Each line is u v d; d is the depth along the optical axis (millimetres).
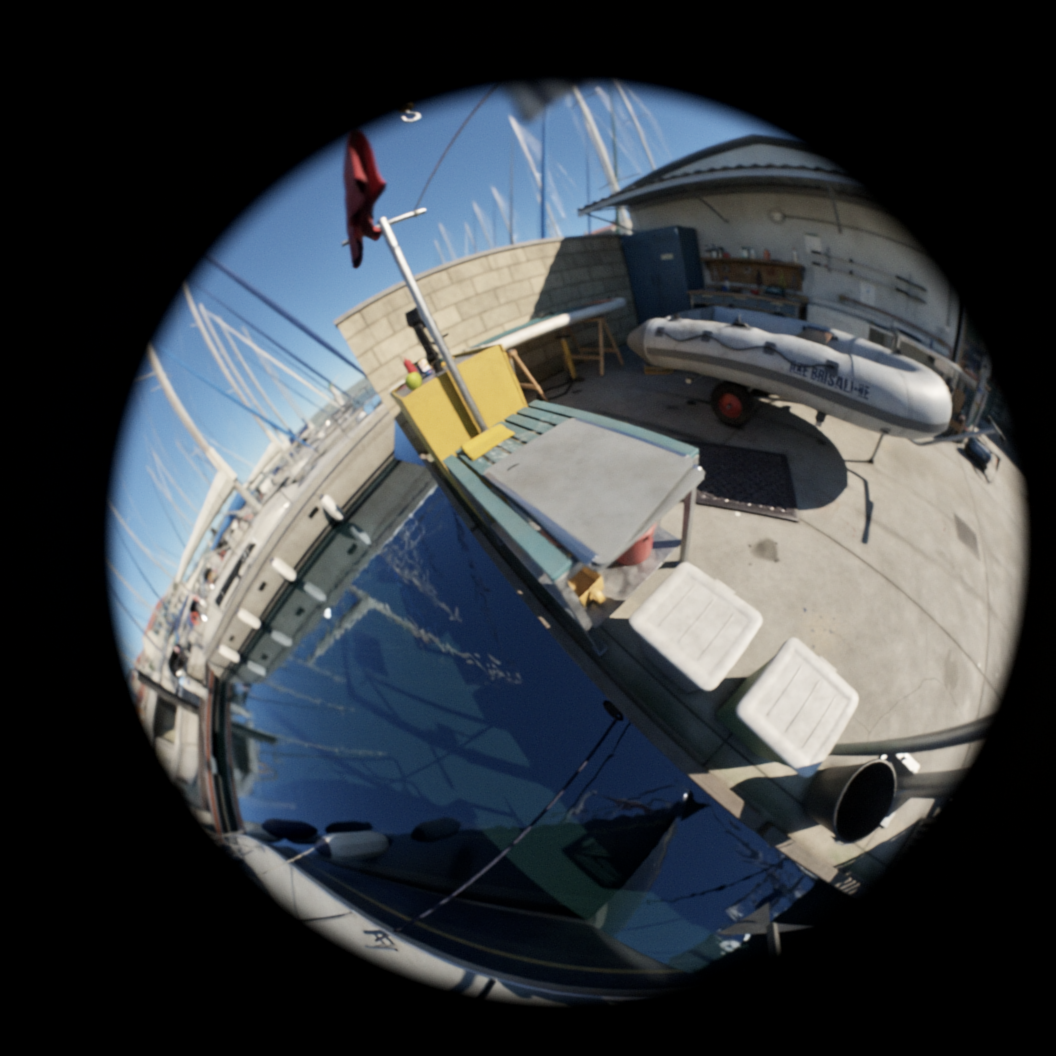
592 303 2575
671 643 633
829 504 1074
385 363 2054
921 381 376
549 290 2581
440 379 1002
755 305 1964
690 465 635
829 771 407
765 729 421
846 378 676
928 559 605
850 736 466
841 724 334
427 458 2810
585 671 953
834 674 416
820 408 912
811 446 1360
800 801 416
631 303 3328
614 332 3509
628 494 629
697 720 767
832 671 423
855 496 1030
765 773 550
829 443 1326
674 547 1055
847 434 1320
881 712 438
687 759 651
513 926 374
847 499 1043
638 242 2325
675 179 939
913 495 825
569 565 588
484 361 1076
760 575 1014
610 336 2646
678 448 724
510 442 1020
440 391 1034
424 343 1173
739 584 1026
